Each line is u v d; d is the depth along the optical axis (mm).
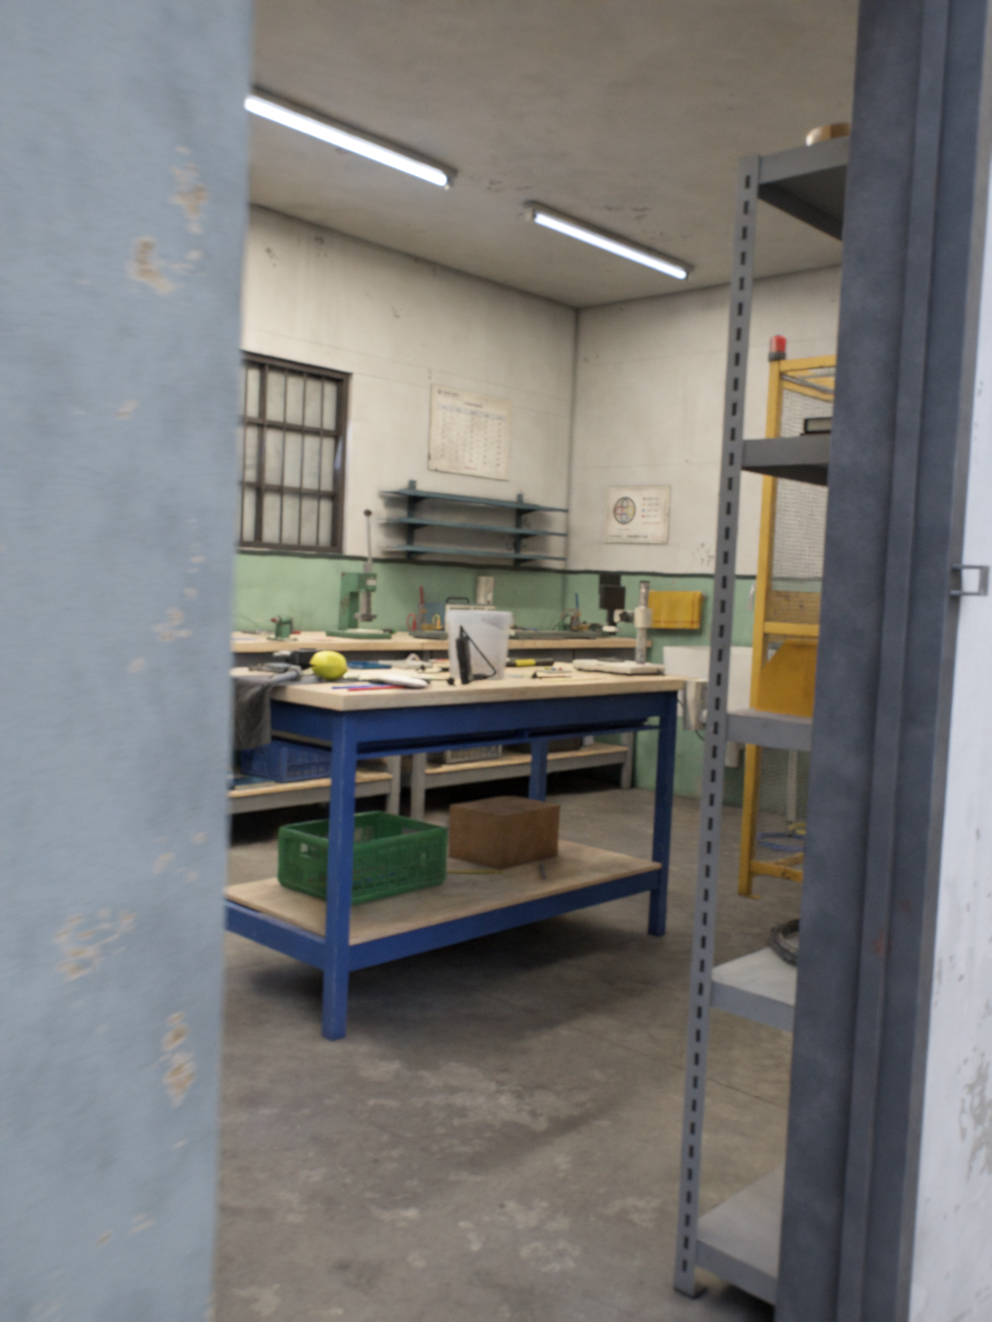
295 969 3356
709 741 1832
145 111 476
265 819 5392
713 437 6326
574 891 3508
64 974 471
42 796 455
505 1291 1871
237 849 4782
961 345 1249
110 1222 503
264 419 5469
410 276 5991
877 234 1311
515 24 3469
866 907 1320
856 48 1325
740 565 6223
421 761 5446
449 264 6118
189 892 532
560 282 6377
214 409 524
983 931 1421
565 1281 1905
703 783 1841
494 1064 2755
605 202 5027
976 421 1286
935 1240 1385
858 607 1334
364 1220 2059
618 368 6761
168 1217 535
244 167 530
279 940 3003
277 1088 2573
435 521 6011
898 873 1306
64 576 457
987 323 1287
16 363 430
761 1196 2009
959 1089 1403
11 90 420
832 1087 1365
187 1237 547
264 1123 2406
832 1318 1369
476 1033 2940
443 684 3112
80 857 474
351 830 2837
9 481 431
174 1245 540
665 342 6533
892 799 1297
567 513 7038
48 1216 472
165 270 492
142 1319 525
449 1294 1857
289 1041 2836
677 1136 2432
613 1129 2450
